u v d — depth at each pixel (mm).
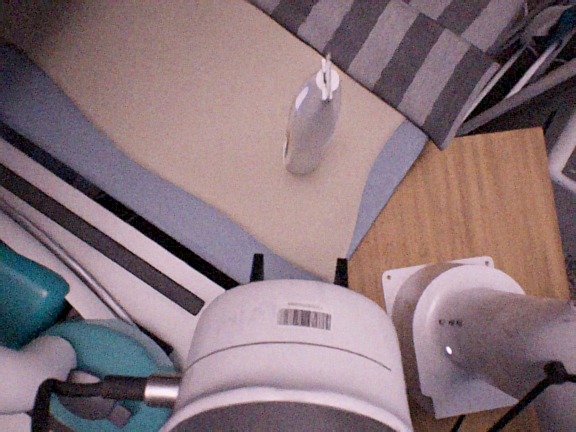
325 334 151
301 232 378
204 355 154
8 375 243
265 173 379
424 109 386
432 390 461
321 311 157
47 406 145
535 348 305
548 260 558
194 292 386
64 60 370
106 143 370
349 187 384
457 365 446
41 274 326
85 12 374
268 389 122
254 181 378
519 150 564
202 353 155
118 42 375
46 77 369
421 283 488
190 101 377
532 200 561
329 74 208
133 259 378
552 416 291
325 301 161
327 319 155
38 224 379
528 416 545
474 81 399
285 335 149
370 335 158
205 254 374
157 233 1251
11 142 786
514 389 346
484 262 547
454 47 391
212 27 383
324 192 382
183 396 147
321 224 380
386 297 534
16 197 378
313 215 380
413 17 387
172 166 373
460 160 557
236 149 378
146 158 371
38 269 328
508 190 559
